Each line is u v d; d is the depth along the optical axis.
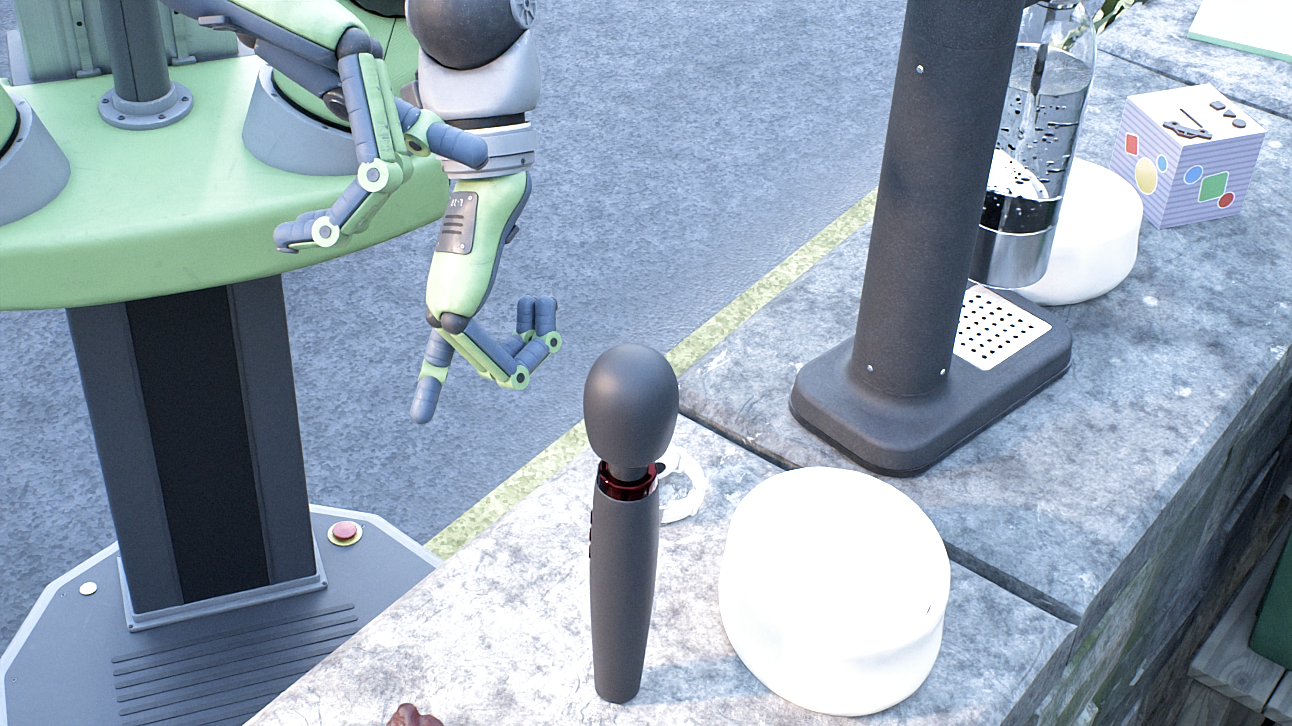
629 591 1.099
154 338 1.867
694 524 1.333
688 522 1.334
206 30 1.668
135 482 1.985
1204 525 1.706
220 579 2.129
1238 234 1.689
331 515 2.297
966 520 1.348
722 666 1.216
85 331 1.831
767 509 1.249
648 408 0.992
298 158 1.512
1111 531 1.345
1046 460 1.409
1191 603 1.889
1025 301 1.529
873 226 1.330
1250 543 2.148
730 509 1.348
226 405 1.960
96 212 1.459
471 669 1.206
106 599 2.161
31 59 1.625
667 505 1.349
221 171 1.518
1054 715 1.450
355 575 2.210
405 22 1.498
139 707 2.024
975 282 1.425
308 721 1.166
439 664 1.209
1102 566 1.316
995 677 1.220
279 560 2.144
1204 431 1.447
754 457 1.398
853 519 1.192
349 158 1.511
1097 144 1.817
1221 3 2.077
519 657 1.217
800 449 1.411
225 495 2.045
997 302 1.527
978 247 1.404
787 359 1.504
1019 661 1.232
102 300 1.476
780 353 1.510
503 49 1.009
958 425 1.396
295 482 2.071
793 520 1.200
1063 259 1.542
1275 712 1.762
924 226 1.282
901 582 1.170
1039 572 1.307
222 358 1.916
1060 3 1.269
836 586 1.157
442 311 1.036
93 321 1.826
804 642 1.146
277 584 2.167
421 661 1.211
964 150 1.238
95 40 1.635
